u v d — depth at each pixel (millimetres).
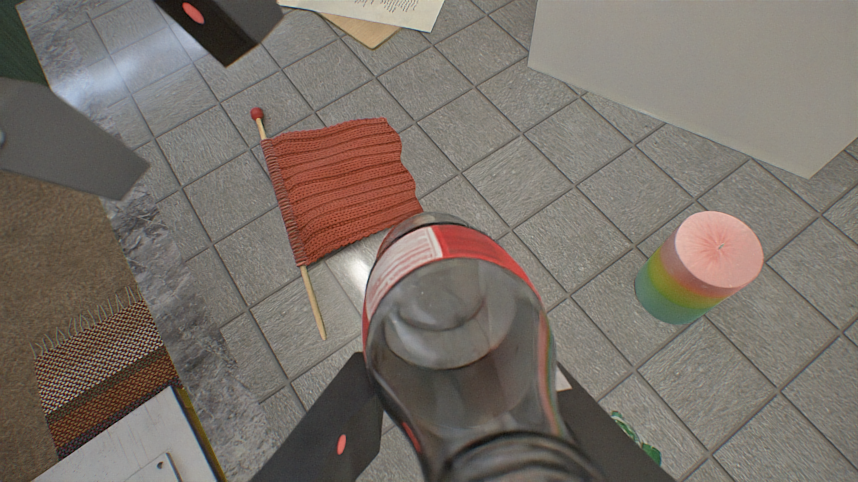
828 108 443
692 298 401
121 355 1215
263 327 483
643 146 547
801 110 459
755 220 501
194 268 515
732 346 448
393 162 548
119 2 709
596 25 506
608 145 551
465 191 536
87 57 663
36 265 1345
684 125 548
